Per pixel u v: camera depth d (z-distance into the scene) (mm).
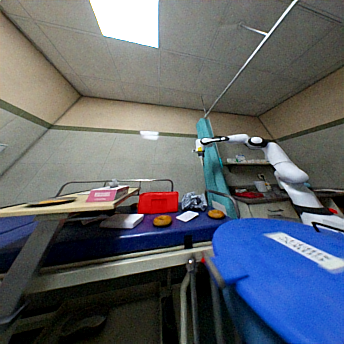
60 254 375
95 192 456
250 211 822
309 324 128
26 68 1073
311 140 1591
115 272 363
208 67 1374
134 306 563
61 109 1482
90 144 1326
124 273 366
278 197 928
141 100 1950
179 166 1380
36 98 1182
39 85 1197
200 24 982
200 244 464
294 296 156
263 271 196
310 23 987
